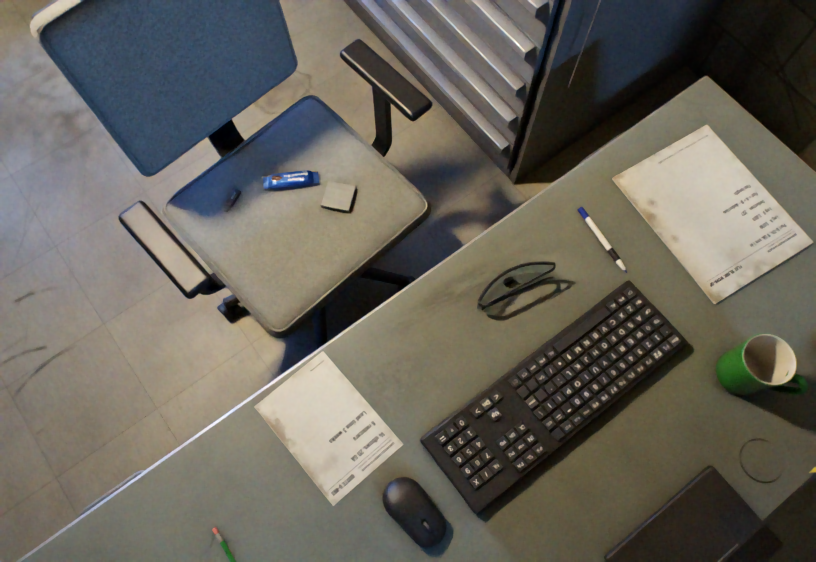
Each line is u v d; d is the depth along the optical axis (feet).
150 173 4.566
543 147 6.232
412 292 3.622
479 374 3.459
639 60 5.994
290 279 4.627
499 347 3.509
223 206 4.820
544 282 3.633
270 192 4.857
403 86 4.367
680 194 3.795
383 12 6.525
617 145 3.928
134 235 4.022
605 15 4.760
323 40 7.220
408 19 5.971
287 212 4.797
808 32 5.689
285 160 4.947
